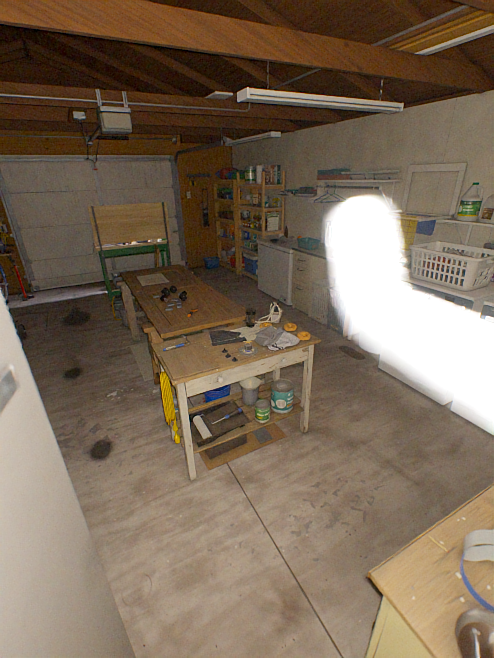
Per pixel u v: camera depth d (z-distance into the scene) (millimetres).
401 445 2355
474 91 2743
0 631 440
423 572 798
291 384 2363
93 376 3270
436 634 691
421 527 1810
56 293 5687
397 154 3402
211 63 3603
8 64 4699
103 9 1388
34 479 537
